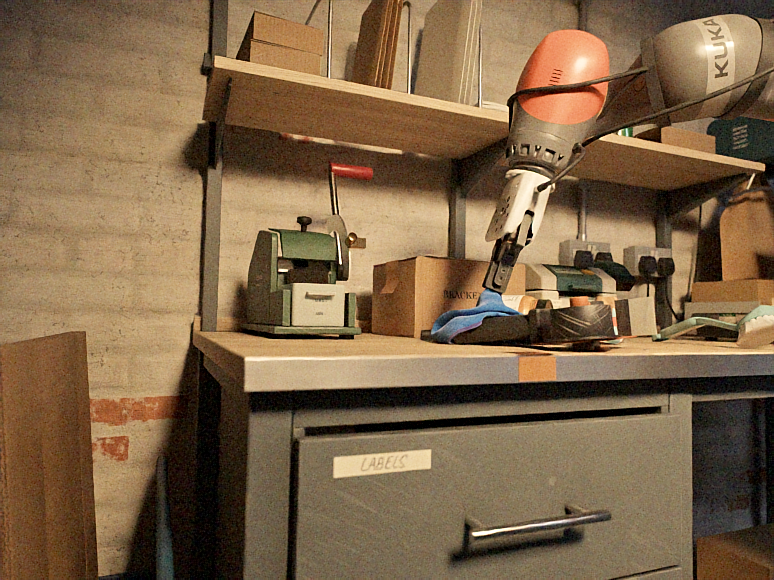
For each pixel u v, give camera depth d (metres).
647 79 0.767
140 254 1.125
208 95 1.007
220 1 1.160
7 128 1.040
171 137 1.154
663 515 0.660
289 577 0.503
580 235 1.547
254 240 1.218
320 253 0.917
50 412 0.670
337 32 1.308
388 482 0.523
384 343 0.754
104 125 1.106
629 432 0.644
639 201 1.671
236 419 0.858
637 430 0.649
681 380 0.706
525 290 1.183
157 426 1.127
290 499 0.507
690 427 0.709
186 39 1.171
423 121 1.116
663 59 0.756
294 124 1.149
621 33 1.667
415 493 0.534
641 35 1.703
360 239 0.900
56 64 1.077
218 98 1.019
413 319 1.007
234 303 1.191
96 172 1.098
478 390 0.589
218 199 1.143
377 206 1.333
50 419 0.668
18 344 0.569
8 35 1.045
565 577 0.600
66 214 1.073
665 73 0.756
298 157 1.260
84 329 1.076
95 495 1.074
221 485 1.009
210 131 1.142
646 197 1.693
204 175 1.179
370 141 1.249
